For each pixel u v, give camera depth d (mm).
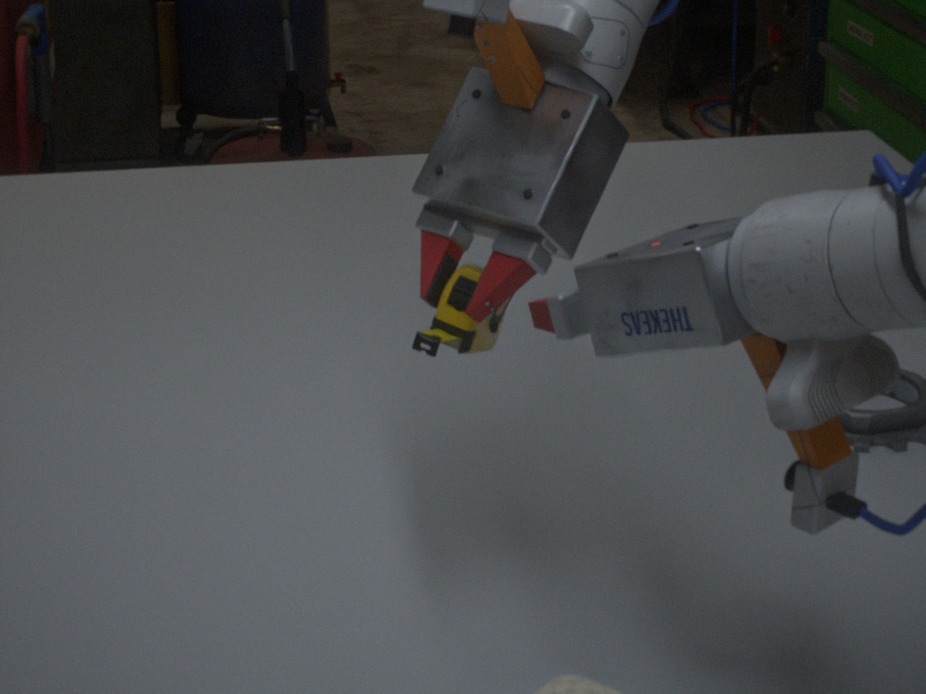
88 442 1341
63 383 1441
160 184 1917
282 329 1540
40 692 1038
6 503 1253
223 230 1778
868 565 1161
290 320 1559
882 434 1322
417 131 5104
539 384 1428
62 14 4513
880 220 865
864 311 880
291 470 1295
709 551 1180
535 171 1102
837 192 910
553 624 1100
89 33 4537
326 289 1626
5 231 1782
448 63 5821
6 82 2602
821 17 4221
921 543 1187
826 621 1099
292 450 1325
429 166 1143
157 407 1397
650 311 953
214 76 4797
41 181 1931
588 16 1087
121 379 1447
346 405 1396
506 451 1319
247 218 1811
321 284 1638
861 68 3400
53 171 3417
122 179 1934
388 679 1047
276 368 1463
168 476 1288
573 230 1117
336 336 1524
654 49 5963
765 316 918
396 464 1302
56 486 1276
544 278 1645
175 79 5373
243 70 4773
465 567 1165
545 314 1017
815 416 907
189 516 1233
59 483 1280
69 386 1435
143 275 1664
